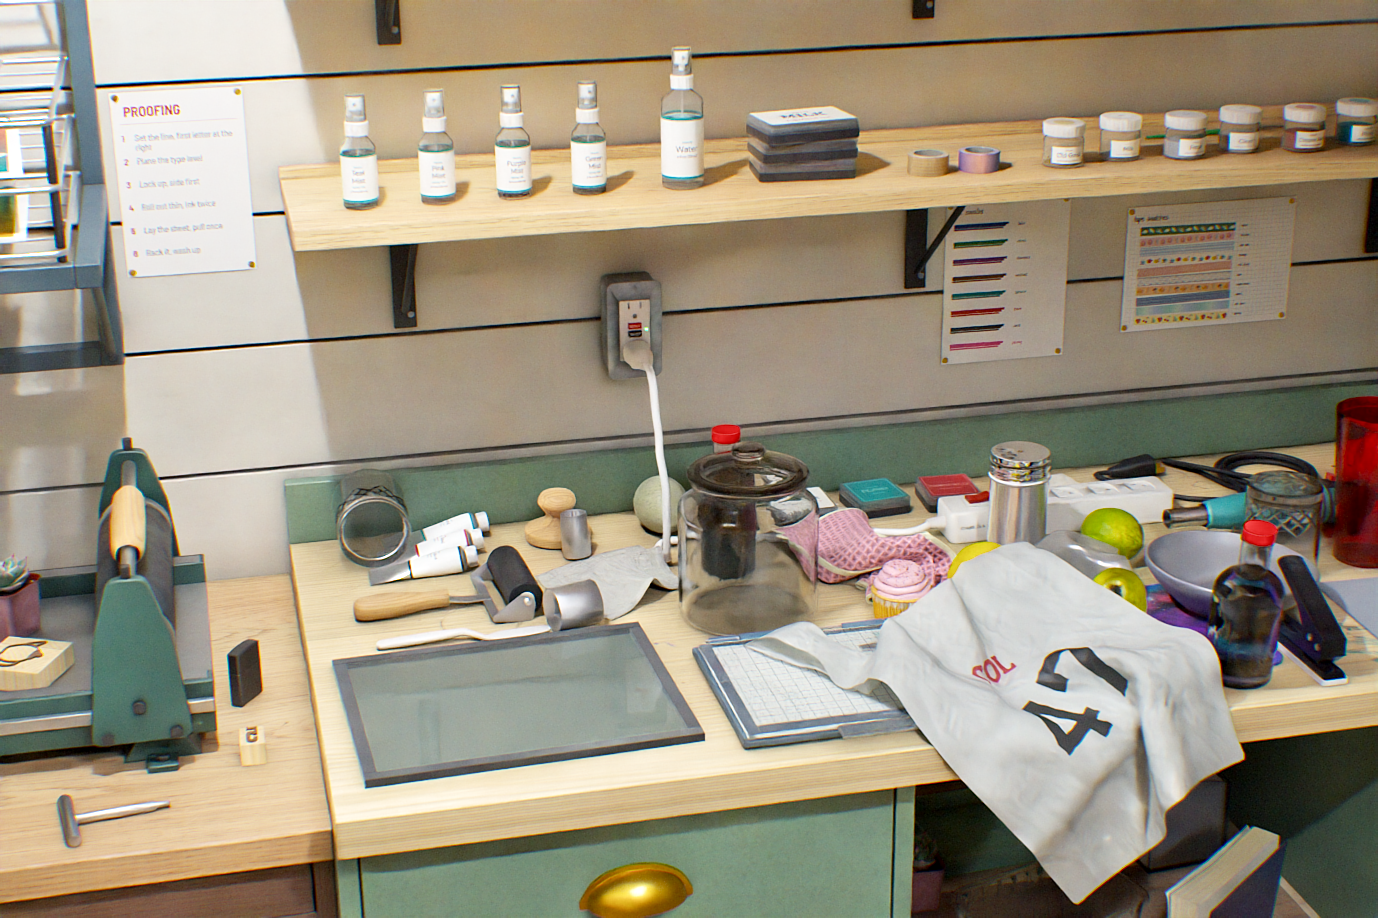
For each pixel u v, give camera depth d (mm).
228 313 2222
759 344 2374
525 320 2300
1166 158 2227
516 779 1822
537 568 2239
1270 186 2454
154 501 2158
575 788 1807
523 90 2214
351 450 2306
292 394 2269
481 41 2186
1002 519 2202
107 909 1837
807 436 2405
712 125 2274
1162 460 2497
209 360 2235
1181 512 2251
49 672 1965
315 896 1896
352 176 2036
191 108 2140
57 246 1809
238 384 2251
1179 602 2113
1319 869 2321
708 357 2365
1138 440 2506
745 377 2384
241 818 1844
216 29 2120
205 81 2148
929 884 2328
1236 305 2496
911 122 2325
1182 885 2186
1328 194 2475
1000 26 2311
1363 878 2231
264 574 2331
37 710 1899
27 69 2092
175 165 2155
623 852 1880
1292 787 2364
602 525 2347
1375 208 2487
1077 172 2172
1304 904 2352
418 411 2308
